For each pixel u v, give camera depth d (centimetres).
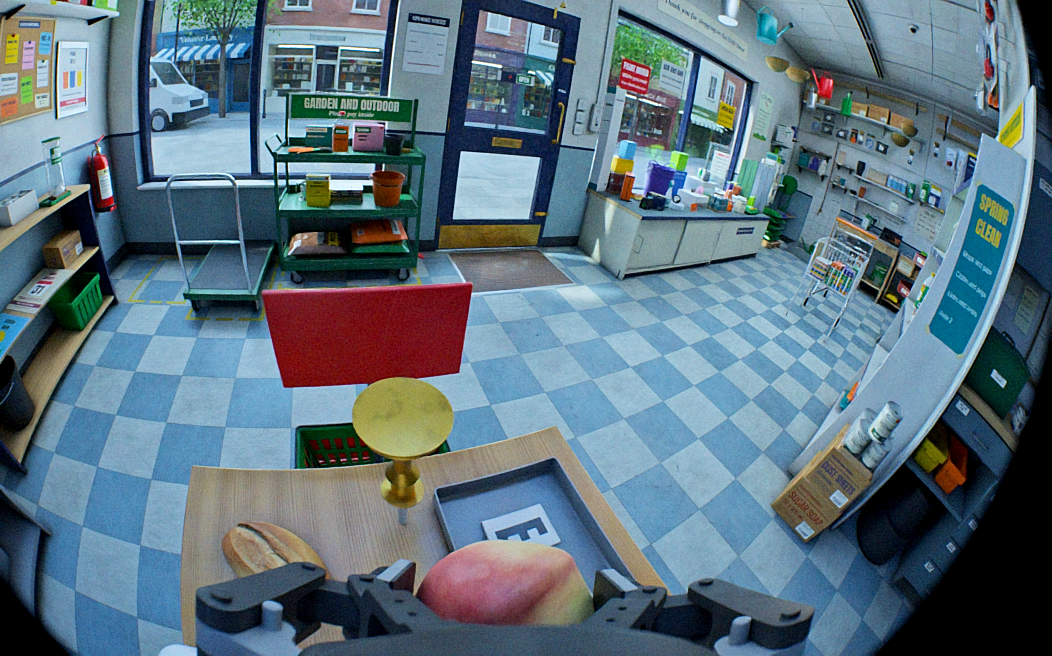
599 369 180.2
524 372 174.1
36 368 72.0
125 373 109.1
